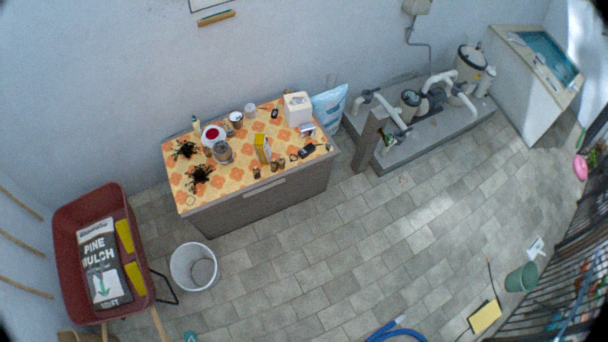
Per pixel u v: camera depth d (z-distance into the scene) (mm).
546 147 2368
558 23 2383
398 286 1706
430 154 2242
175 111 1565
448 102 2348
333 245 1857
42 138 1083
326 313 1622
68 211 1298
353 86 2201
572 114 2790
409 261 1794
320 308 1639
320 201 2016
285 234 1889
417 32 1939
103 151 1476
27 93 821
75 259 1274
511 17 2280
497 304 1447
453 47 2343
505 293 1600
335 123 2112
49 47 761
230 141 1597
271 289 1696
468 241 1853
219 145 1428
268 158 1463
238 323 1567
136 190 1963
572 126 2637
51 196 1441
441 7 1772
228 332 1531
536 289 1563
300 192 1835
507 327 1436
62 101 1030
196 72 1416
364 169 2115
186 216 1371
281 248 1839
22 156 1036
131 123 1446
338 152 1582
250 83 1685
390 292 1687
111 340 1273
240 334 1529
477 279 1692
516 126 2454
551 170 2204
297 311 1626
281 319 1596
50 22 672
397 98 2357
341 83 2100
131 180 1841
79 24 799
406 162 2150
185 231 1865
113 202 1459
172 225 1881
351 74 2059
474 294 1632
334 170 2144
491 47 2369
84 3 737
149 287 1172
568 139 2482
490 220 1935
